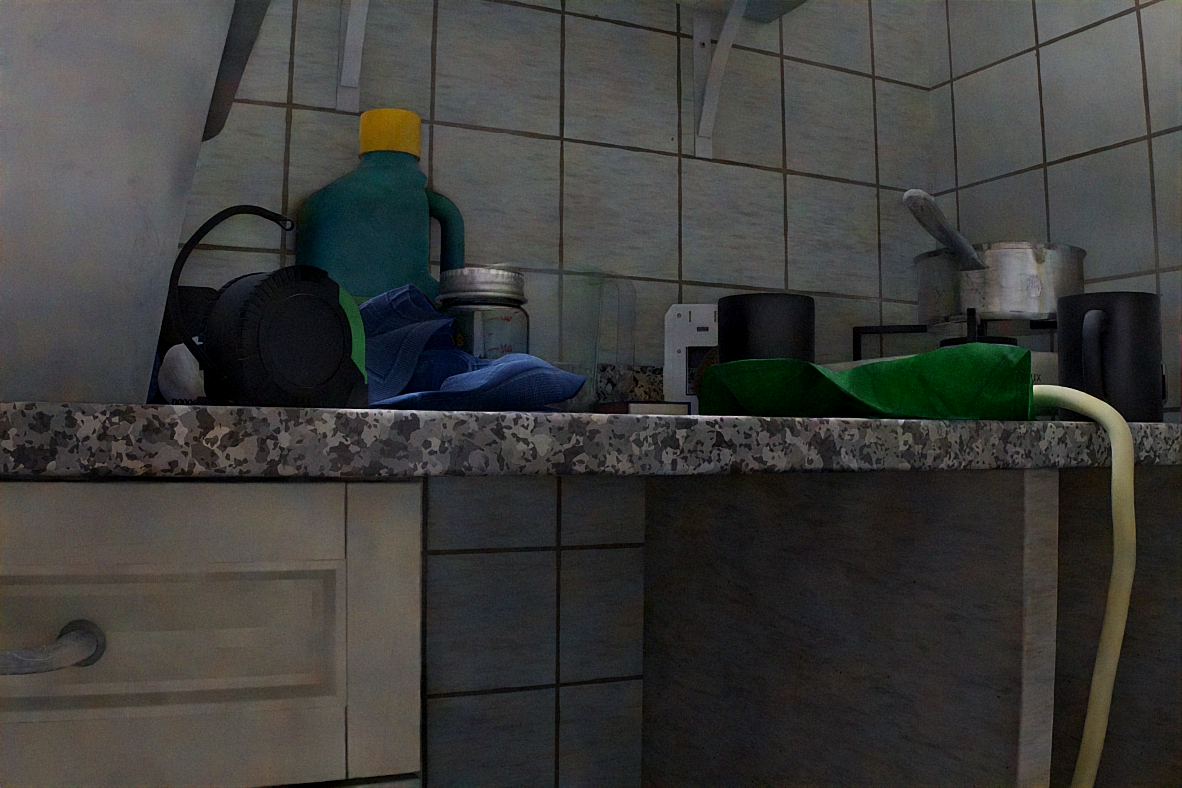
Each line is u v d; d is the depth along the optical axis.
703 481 1.042
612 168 1.160
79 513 0.424
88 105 0.464
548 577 1.107
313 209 0.883
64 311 0.474
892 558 0.783
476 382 0.564
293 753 0.457
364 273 0.884
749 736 0.950
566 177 1.136
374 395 0.586
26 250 0.458
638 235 1.170
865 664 0.805
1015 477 0.673
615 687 1.134
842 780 0.823
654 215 1.179
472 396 0.550
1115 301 0.735
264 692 0.458
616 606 1.139
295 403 0.478
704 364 0.940
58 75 0.454
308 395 0.483
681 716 1.065
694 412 1.064
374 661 0.474
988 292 0.970
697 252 1.201
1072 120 1.143
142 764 0.429
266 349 0.466
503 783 1.076
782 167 1.257
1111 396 0.734
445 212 0.965
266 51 1.005
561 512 1.117
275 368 0.469
